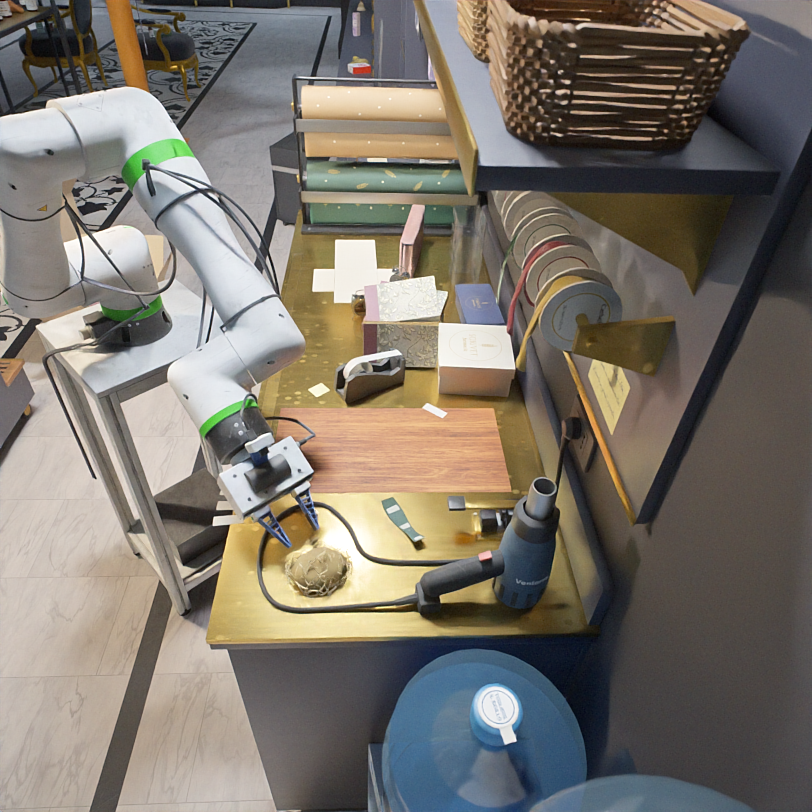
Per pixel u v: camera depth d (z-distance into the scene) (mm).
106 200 4229
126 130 994
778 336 540
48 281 1189
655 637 772
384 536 1073
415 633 939
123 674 1795
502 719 717
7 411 2372
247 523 1084
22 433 2519
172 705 1734
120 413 1397
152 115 1016
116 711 1717
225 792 1578
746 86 558
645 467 760
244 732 1687
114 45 7602
